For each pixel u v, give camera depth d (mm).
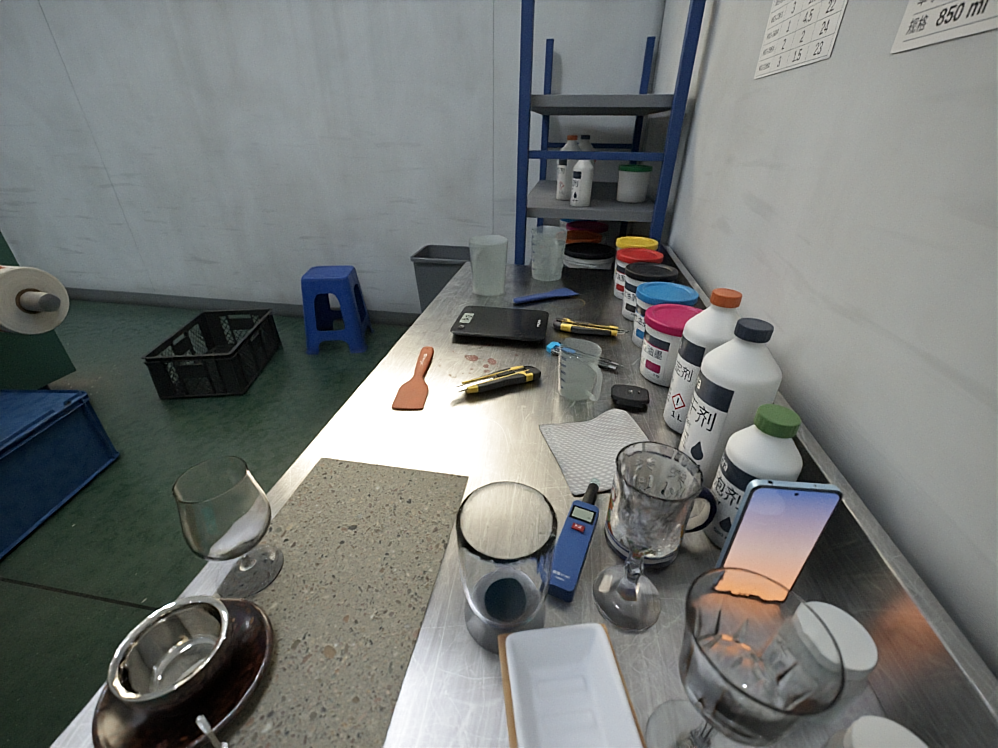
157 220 2911
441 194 2511
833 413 513
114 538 1428
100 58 2469
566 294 1217
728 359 505
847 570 411
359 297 2792
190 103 2505
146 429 1940
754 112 828
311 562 469
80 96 2594
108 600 1242
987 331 336
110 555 1372
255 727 340
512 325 997
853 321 492
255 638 391
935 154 400
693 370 620
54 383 2278
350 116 2392
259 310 2589
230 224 2833
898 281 431
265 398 2169
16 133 2780
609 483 572
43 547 1395
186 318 3059
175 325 2950
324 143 2485
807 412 567
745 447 439
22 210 3055
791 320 627
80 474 1620
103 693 347
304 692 361
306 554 478
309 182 2609
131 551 1385
